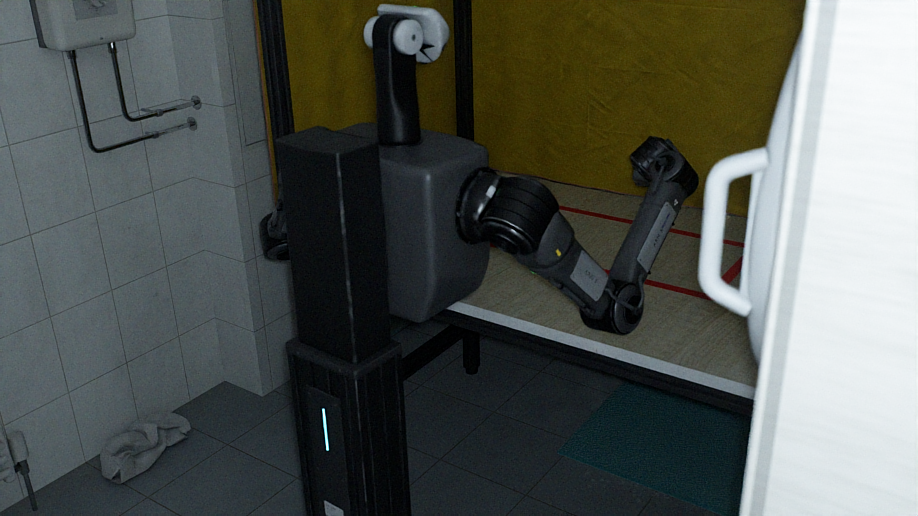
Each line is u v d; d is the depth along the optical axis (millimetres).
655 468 2591
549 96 2606
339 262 1336
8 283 2373
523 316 1902
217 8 2506
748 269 776
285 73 2070
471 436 2772
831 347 661
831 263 639
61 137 2407
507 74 2655
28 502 2538
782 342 683
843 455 687
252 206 2781
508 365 3156
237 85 2622
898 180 593
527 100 2654
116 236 2619
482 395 2983
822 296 651
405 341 3333
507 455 2679
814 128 612
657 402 2904
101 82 2470
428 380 3078
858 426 671
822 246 638
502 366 3150
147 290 2754
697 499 2460
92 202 2529
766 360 696
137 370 2789
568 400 2942
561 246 1376
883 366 644
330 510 1558
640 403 2902
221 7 2517
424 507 2473
